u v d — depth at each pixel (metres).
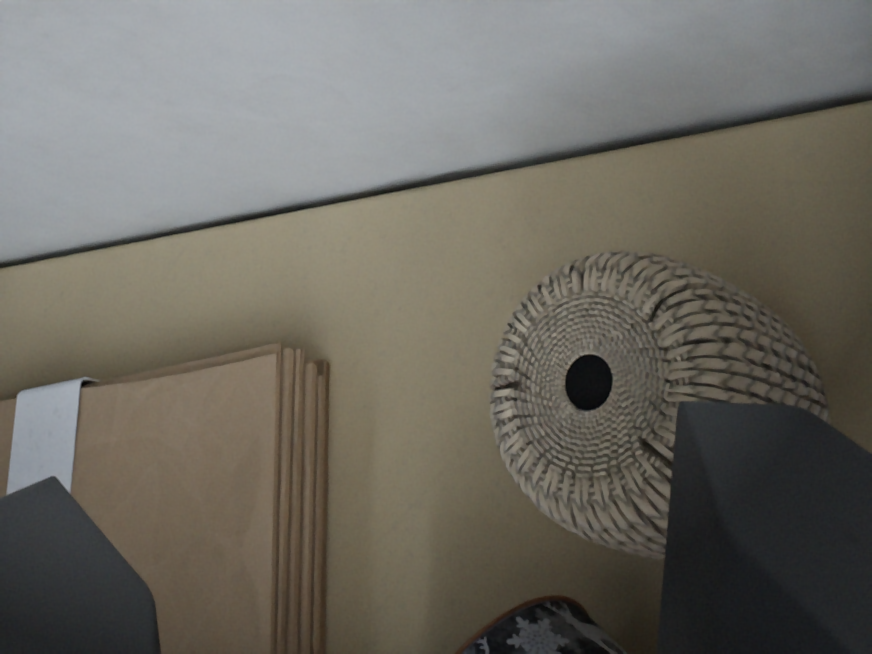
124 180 0.544
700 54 0.394
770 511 0.120
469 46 0.402
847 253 0.390
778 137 0.417
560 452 0.350
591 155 0.461
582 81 0.418
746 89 0.414
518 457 0.358
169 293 0.580
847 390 0.377
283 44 0.411
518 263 0.465
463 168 0.499
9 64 0.443
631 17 0.376
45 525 0.127
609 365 0.349
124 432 0.527
